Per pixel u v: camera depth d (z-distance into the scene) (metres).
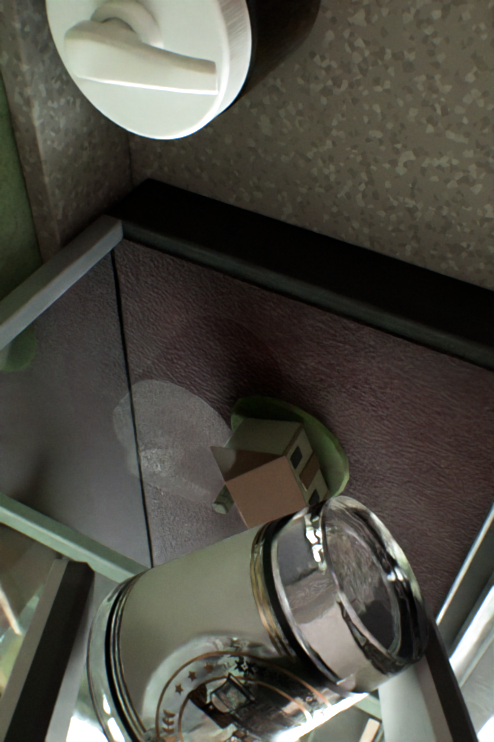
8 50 0.354
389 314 0.393
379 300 0.398
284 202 0.438
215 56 0.286
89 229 0.430
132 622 0.151
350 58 0.362
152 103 0.315
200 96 0.302
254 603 0.136
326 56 0.367
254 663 0.135
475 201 0.381
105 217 0.440
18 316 0.380
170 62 0.268
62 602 0.146
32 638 0.136
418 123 0.368
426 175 0.384
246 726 0.139
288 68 0.381
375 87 0.366
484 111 0.349
